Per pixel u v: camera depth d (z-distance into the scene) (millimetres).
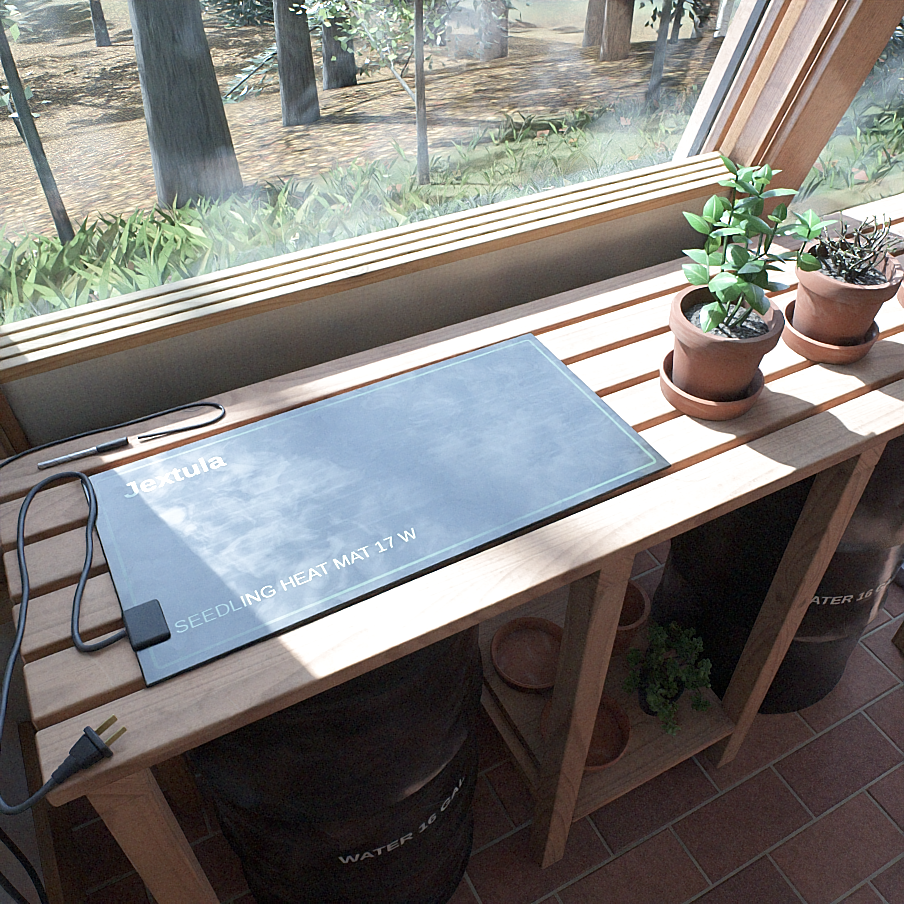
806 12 966
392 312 1008
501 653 1320
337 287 923
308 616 669
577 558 720
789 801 1295
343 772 794
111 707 612
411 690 754
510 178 3813
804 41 981
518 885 1202
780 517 1125
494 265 1028
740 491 781
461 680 842
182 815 1263
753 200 741
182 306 864
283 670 637
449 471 792
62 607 677
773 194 723
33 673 632
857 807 1287
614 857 1234
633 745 1213
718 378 825
